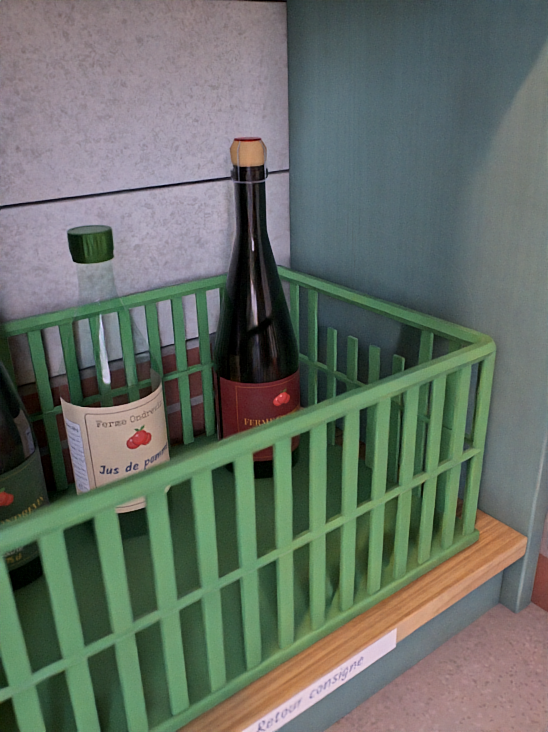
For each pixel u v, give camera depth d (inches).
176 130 26.00
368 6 23.60
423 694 22.44
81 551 23.13
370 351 25.57
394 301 26.42
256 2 26.32
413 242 24.80
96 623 20.07
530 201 20.49
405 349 26.63
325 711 20.89
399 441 28.39
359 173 26.13
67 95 23.16
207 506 15.49
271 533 23.79
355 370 26.70
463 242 22.95
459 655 23.88
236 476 15.80
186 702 17.25
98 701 17.57
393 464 26.24
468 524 23.24
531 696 22.27
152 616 15.54
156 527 14.77
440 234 23.67
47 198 23.88
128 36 23.77
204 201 27.78
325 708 20.84
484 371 20.79
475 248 22.61
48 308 25.21
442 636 24.08
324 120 26.95
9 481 19.93
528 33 19.15
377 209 25.85
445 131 22.35
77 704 15.03
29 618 20.32
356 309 28.40
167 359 29.12
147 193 26.14
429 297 24.87
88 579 21.83
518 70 19.69
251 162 22.79
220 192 28.10
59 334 25.80
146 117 25.11
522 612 25.69
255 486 26.50
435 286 24.49
